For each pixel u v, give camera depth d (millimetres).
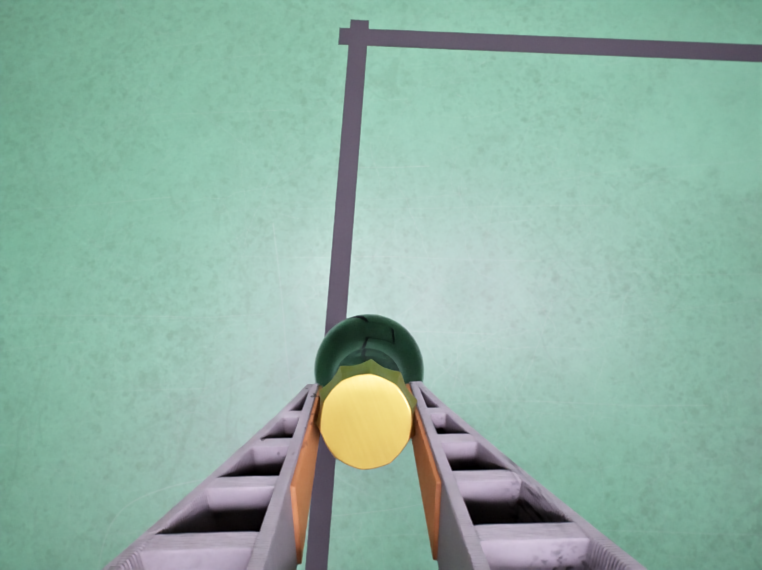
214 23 315
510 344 278
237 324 284
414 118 301
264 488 63
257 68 309
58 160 303
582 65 303
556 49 305
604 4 310
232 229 293
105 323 286
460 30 309
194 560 51
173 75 310
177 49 313
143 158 302
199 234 293
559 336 278
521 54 306
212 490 63
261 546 50
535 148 296
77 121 307
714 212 286
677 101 298
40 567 266
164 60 312
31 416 279
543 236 287
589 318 279
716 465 264
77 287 290
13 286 291
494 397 273
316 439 93
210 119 305
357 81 306
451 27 310
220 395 278
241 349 281
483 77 304
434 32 310
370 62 308
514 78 303
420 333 280
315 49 310
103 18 318
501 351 277
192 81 309
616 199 289
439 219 290
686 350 274
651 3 309
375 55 308
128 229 295
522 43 307
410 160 297
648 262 283
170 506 269
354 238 290
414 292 284
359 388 82
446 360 277
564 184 292
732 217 286
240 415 276
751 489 262
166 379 280
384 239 289
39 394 280
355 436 81
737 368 272
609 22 308
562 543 51
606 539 50
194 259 291
